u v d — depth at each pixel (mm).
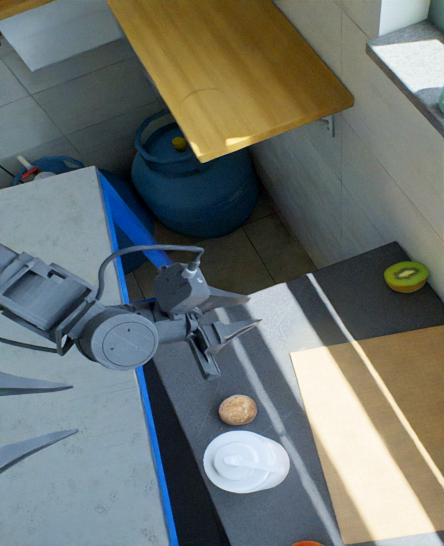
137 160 1643
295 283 828
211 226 1718
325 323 792
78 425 778
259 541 681
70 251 913
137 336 506
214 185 1564
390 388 731
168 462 1324
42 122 1586
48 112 1560
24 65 1393
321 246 1478
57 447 769
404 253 819
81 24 1151
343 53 659
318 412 733
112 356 497
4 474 765
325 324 791
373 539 658
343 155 870
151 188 1598
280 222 1854
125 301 884
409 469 685
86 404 790
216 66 758
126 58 1480
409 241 786
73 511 727
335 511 678
